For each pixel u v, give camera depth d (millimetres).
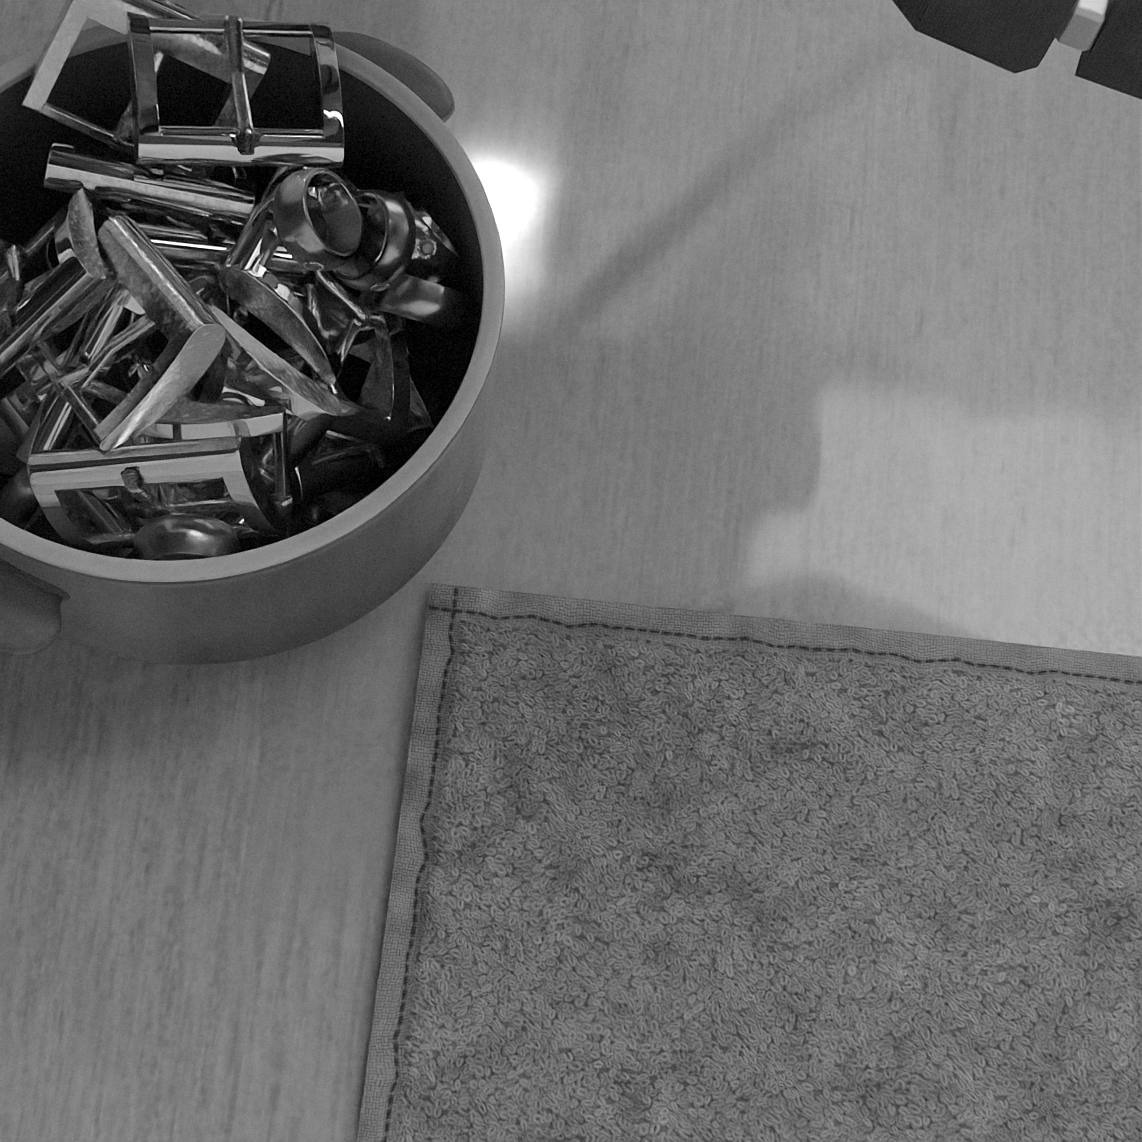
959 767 583
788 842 575
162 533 532
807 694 589
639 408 622
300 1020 562
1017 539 610
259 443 553
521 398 622
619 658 592
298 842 578
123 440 522
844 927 568
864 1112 552
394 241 558
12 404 572
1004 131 654
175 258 557
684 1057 556
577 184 646
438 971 562
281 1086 556
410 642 597
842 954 566
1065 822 579
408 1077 553
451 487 566
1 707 589
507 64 659
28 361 564
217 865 575
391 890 569
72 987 564
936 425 621
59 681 591
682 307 633
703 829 576
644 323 631
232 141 556
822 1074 555
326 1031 561
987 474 617
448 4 666
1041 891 572
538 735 584
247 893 573
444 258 572
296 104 597
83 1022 561
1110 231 643
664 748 584
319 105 565
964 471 617
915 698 589
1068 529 611
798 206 645
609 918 568
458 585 603
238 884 573
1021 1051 558
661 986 562
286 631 566
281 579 539
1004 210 645
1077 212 645
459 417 541
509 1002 560
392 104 574
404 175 595
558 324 630
